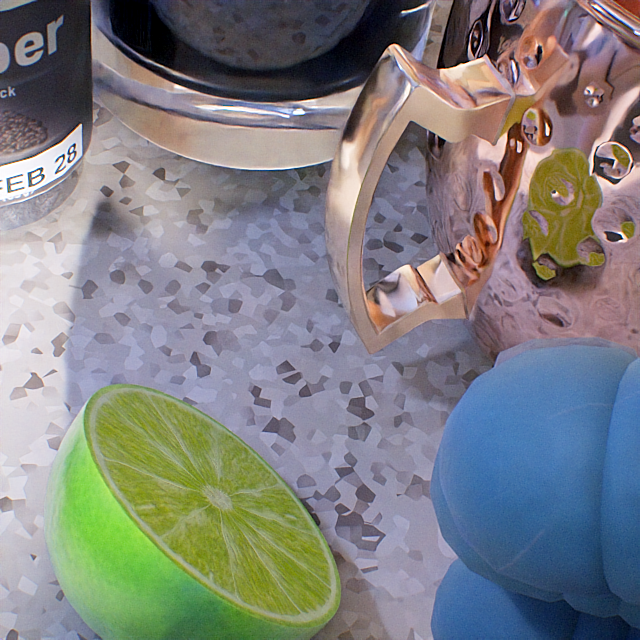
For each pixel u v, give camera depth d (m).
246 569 0.216
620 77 0.204
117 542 0.204
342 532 0.256
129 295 0.284
